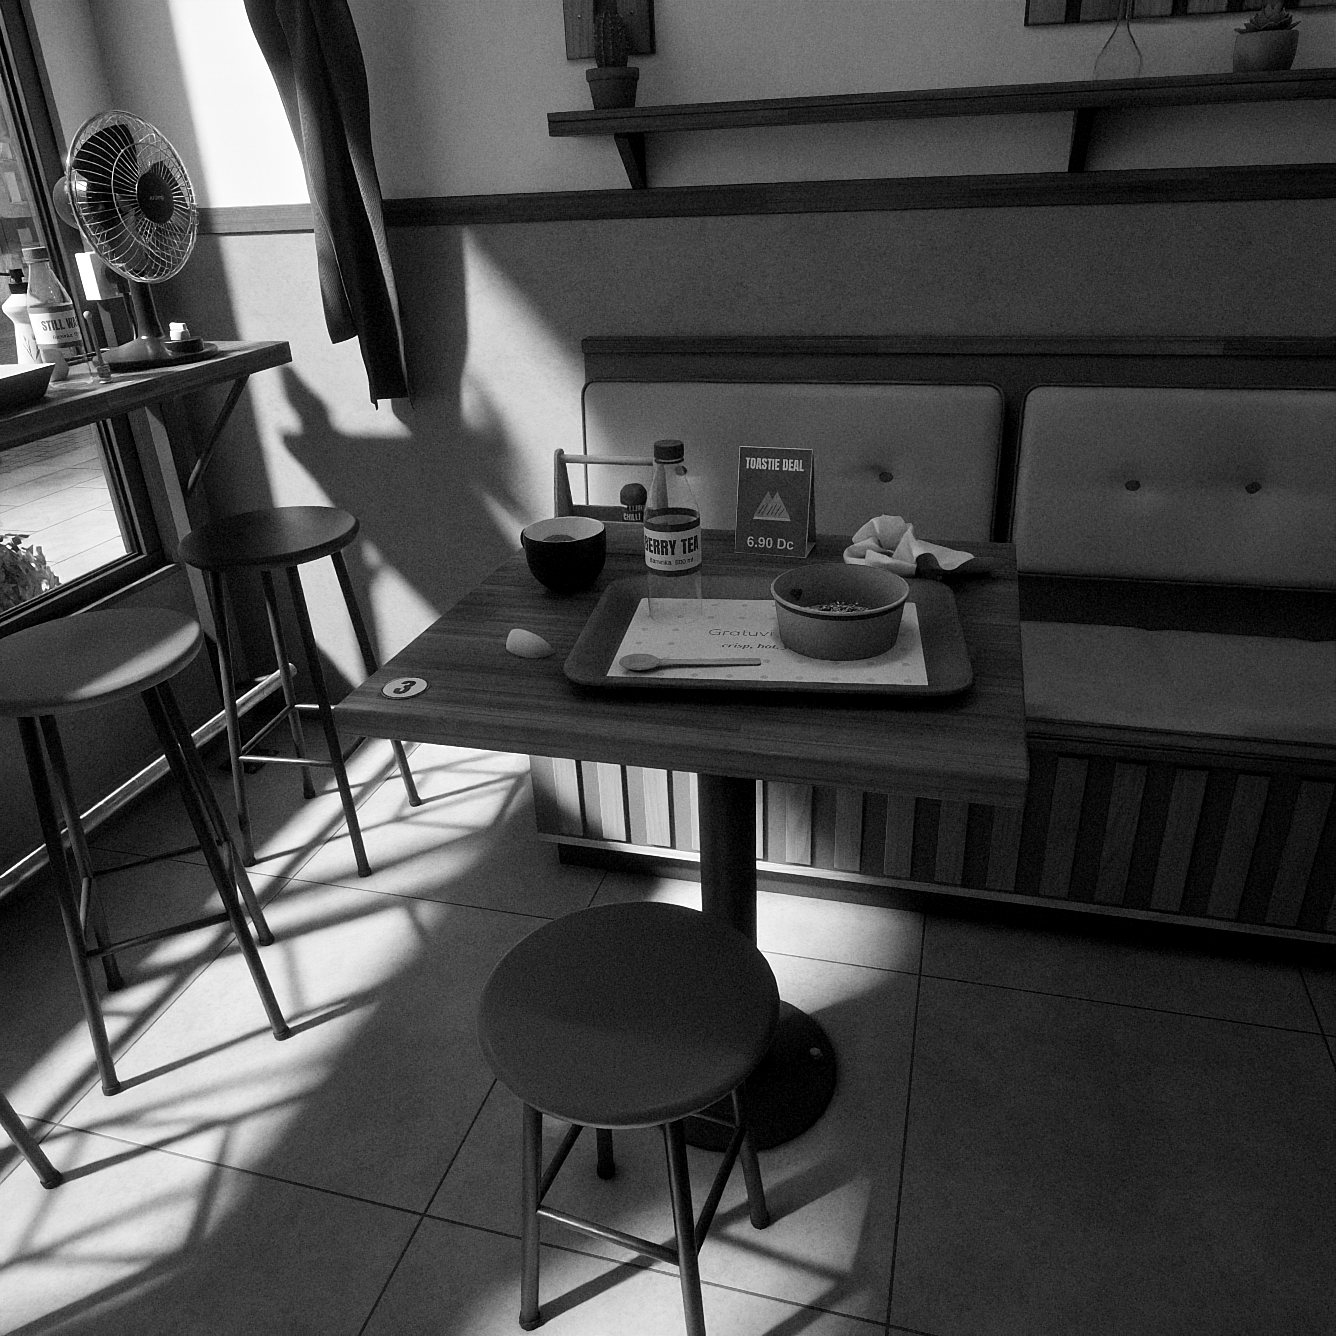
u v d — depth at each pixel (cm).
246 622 256.2
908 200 176.3
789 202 181.4
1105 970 171.3
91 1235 135.3
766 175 181.1
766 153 179.6
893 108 160.6
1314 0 149.1
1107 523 177.9
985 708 100.4
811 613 108.3
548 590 133.5
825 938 181.4
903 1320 121.1
